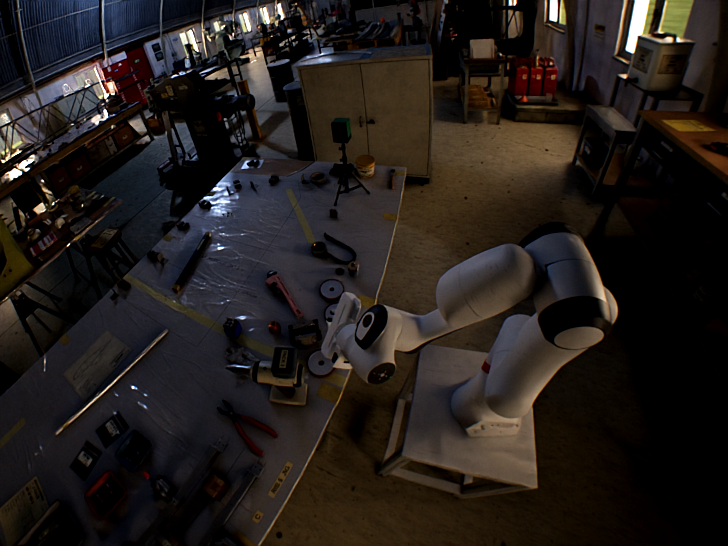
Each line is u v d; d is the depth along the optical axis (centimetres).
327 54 257.4
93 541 46.6
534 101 233.3
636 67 92.8
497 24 402.5
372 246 116.1
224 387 85.7
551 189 158.8
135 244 304.0
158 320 120.1
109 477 63.9
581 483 40.7
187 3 996.5
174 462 66.3
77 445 75.2
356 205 141.7
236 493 53.1
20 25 533.3
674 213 65.6
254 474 56.1
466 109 276.0
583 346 19.5
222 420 75.6
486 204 182.6
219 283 129.2
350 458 93.9
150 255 159.5
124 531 49.1
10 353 207.7
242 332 103.3
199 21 1160.6
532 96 237.9
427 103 196.5
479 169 216.4
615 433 44.4
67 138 504.0
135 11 820.6
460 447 47.5
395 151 236.0
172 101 362.4
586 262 23.2
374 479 81.8
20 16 533.1
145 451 70.7
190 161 396.1
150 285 141.1
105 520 52.1
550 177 167.7
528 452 37.1
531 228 145.1
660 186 98.2
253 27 1469.7
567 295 22.7
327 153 284.2
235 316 110.8
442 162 246.2
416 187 233.4
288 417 70.6
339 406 117.8
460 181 215.6
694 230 55.7
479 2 346.5
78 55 736.7
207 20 1197.0
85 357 110.4
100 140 509.6
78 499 58.0
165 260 154.2
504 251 32.2
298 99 297.3
